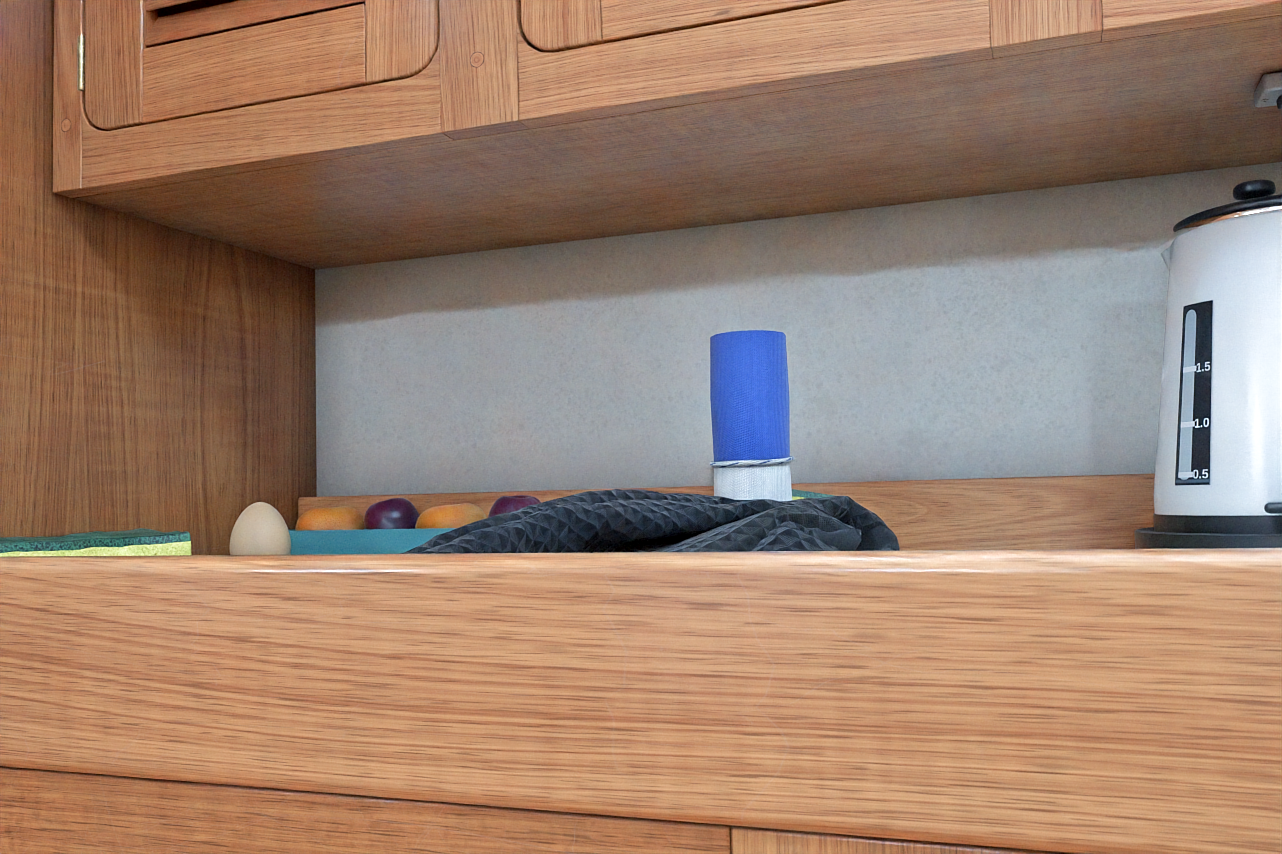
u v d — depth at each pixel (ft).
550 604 1.135
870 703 1.020
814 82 2.130
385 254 3.513
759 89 2.159
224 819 1.279
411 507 3.238
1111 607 0.954
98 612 1.340
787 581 1.052
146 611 1.315
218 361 3.274
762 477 1.960
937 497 2.885
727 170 2.694
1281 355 2.085
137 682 1.315
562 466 3.379
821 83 2.136
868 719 1.020
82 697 1.342
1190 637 0.932
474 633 1.164
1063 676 0.964
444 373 3.536
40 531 2.675
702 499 1.701
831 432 3.100
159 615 1.308
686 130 2.391
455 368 3.523
